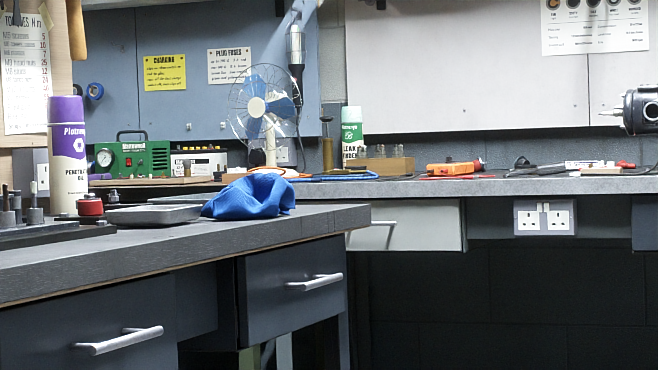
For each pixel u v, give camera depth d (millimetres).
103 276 1530
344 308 2267
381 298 4107
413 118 4004
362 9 4047
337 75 4125
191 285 1860
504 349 3970
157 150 4155
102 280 1528
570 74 3822
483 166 3860
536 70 3858
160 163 4171
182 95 4289
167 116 4313
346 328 2329
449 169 3608
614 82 3777
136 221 1888
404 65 4006
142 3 4180
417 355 4073
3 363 1383
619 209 3232
